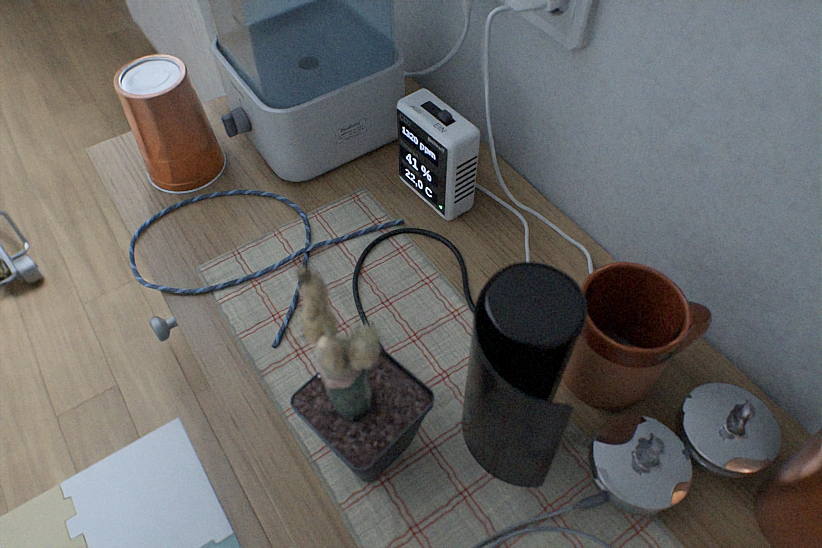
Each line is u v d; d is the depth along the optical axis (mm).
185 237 650
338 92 625
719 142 460
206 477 1293
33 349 1496
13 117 2021
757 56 405
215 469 1313
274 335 574
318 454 506
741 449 475
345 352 379
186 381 1438
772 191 442
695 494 484
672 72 467
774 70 400
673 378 543
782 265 464
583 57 537
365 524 473
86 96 2080
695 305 487
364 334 354
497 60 642
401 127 623
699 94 456
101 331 1523
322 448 509
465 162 595
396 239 642
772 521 448
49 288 1605
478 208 668
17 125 1996
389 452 448
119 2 2431
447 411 526
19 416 1393
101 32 2308
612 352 456
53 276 1628
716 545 461
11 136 1965
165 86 610
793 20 375
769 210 451
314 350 564
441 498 484
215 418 1382
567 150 614
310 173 680
